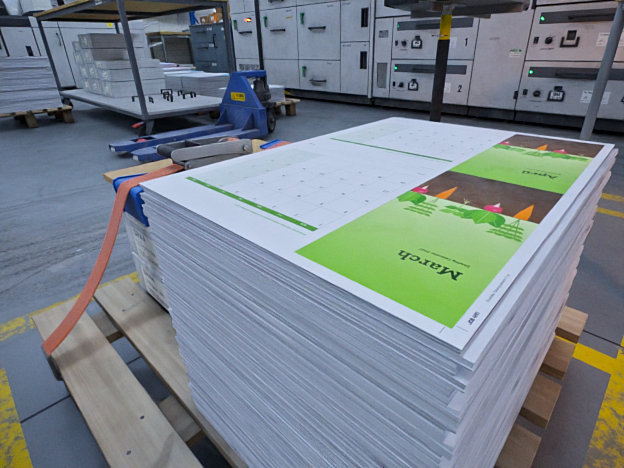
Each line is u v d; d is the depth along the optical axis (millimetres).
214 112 3209
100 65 3045
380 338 183
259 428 341
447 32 1572
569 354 550
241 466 410
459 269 206
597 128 2443
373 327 184
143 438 442
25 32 4910
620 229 1211
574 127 2668
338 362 216
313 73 3990
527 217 266
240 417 368
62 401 650
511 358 250
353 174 361
